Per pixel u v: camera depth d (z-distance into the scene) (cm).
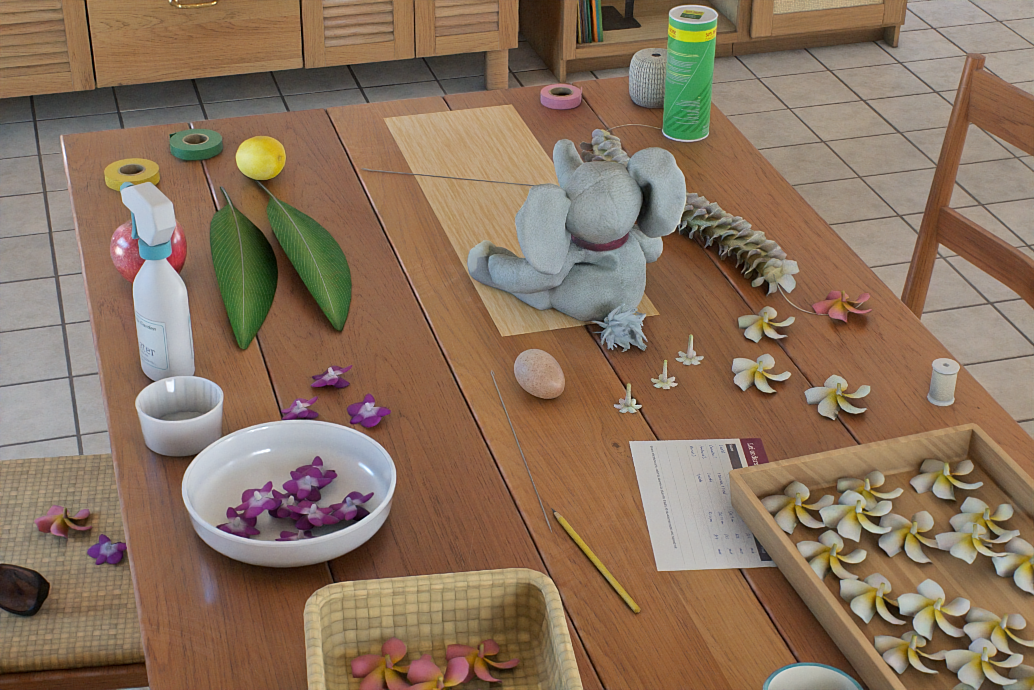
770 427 189.1
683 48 243.9
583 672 155.9
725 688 154.3
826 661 157.4
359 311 209.4
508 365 199.4
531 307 210.4
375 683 152.6
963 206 401.2
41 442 317.7
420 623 157.8
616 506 176.8
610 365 200.4
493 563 168.9
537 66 469.2
